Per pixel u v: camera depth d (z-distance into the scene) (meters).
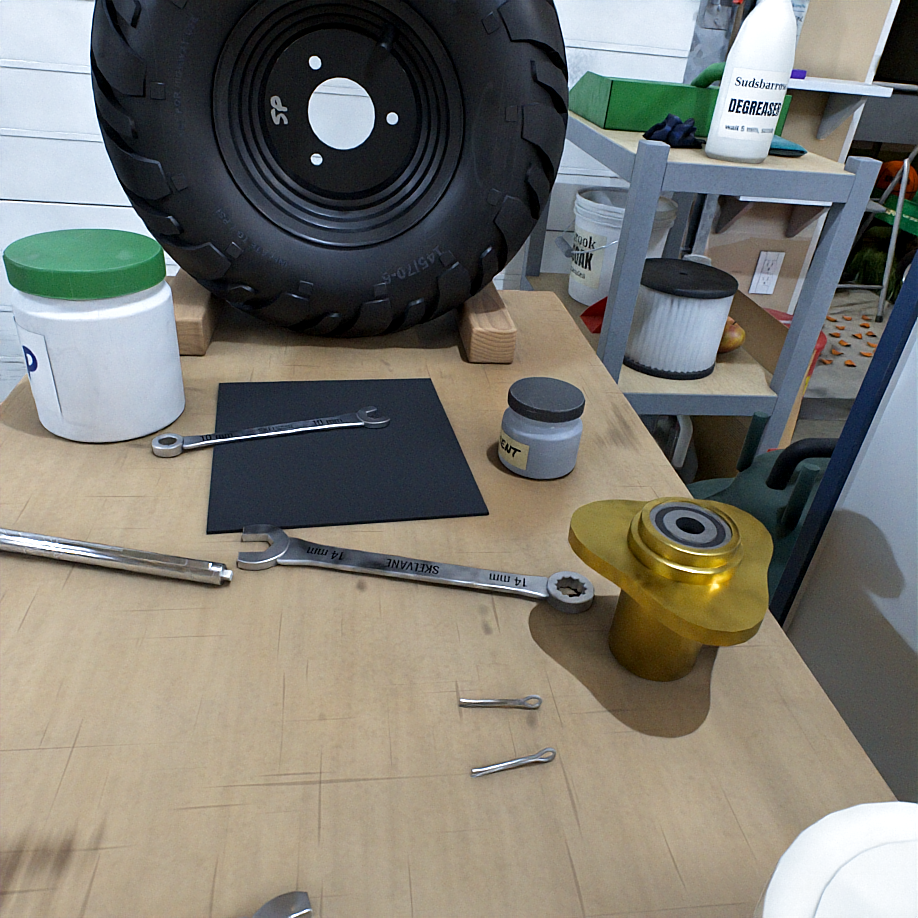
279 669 0.327
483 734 0.308
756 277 2.010
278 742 0.296
